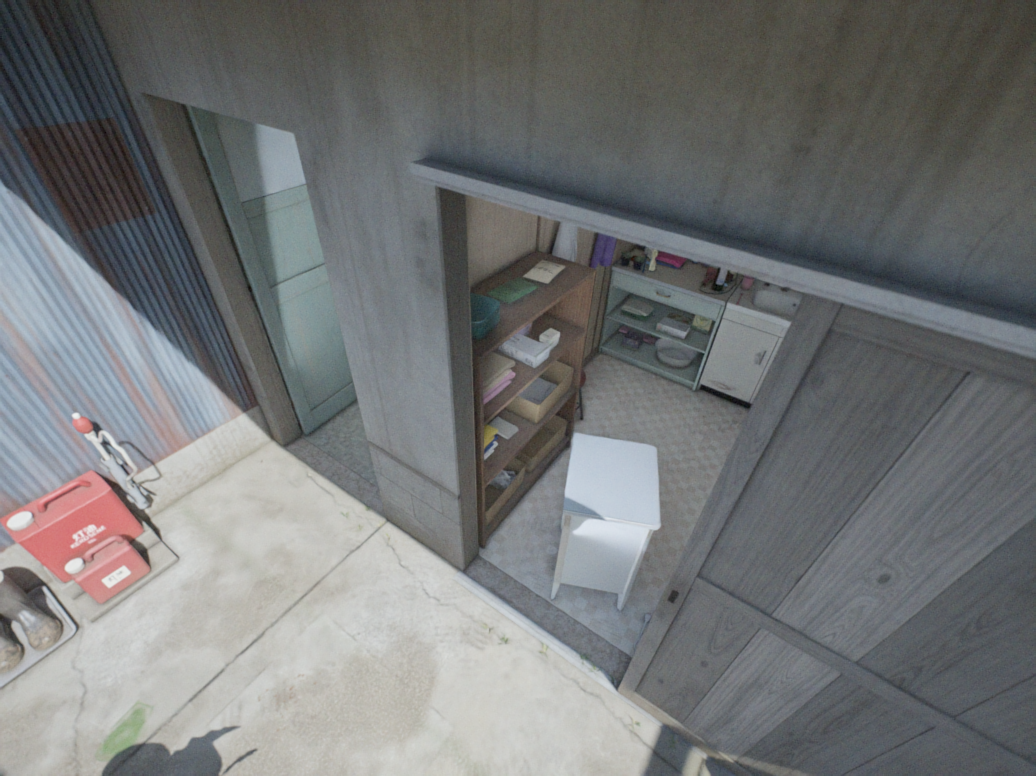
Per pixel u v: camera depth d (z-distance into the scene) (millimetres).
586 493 1914
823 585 1119
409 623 2196
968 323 693
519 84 943
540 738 1882
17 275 1762
